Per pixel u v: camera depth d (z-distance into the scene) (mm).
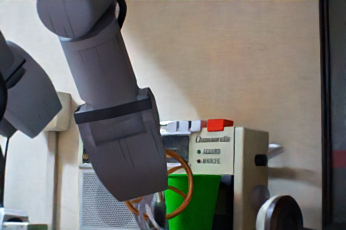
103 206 1269
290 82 1279
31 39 1578
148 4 1440
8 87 1062
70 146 1496
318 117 1247
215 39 1360
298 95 1269
